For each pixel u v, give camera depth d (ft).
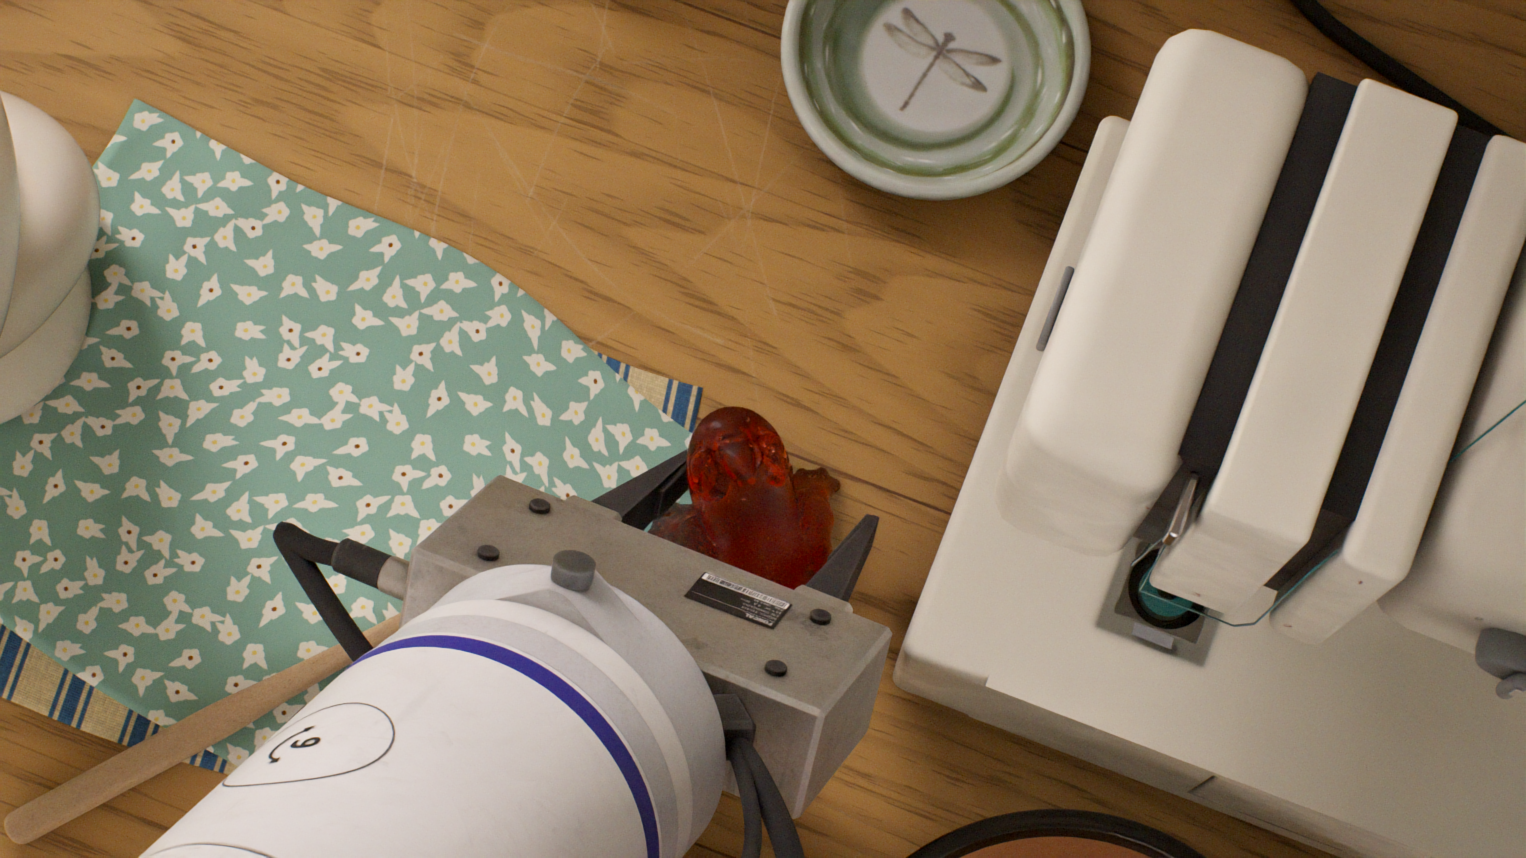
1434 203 2.525
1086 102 3.512
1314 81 2.543
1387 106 2.525
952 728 3.393
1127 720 3.105
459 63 3.520
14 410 3.414
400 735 2.618
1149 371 2.488
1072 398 2.485
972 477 3.149
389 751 2.596
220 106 3.512
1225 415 2.496
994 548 3.135
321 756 2.588
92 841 3.373
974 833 3.167
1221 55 2.535
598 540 3.132
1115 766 3.322
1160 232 2.508
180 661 3.402
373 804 2.533
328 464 3.439
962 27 3.497
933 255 3.482
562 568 2.814
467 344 3.459
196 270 3.475
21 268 3.151
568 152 3.503
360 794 2.540
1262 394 2.485
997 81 3.486
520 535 3.113
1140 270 2.502
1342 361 2.490
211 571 3.419
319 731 2.635
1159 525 2.770
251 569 3.420
